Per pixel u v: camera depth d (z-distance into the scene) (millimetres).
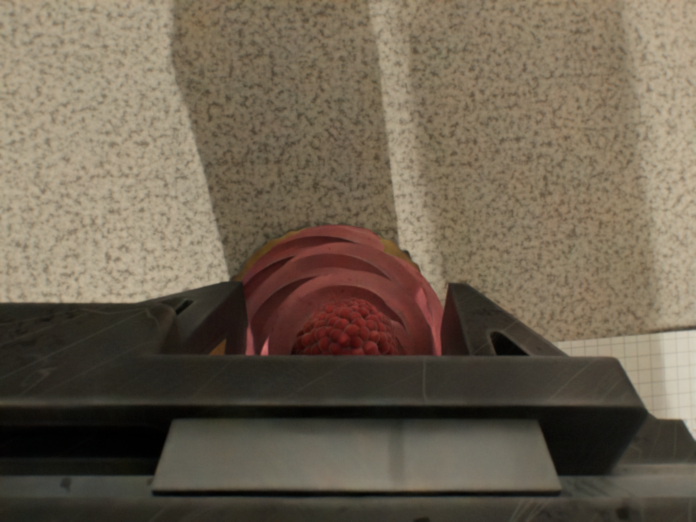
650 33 177
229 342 99
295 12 164
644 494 54
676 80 179
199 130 161
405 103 168
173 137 161
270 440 52
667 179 179
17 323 62
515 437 53
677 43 178
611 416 55
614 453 59
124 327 62
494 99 172
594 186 176
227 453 51
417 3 168
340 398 54
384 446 52
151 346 60
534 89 173
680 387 181
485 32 171
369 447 52
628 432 56
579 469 61
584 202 176
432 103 169
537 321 175
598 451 59
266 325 117
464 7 170
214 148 162
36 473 61
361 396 54
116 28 158
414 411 54
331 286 108
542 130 174
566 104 174
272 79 163
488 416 54
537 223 174
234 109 162
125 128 159
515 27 172
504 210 173
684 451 77
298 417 54
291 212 165
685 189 180
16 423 55
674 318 181
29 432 61
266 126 164
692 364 181
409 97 168
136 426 60
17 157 156
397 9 167
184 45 160
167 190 161
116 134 159
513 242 174
